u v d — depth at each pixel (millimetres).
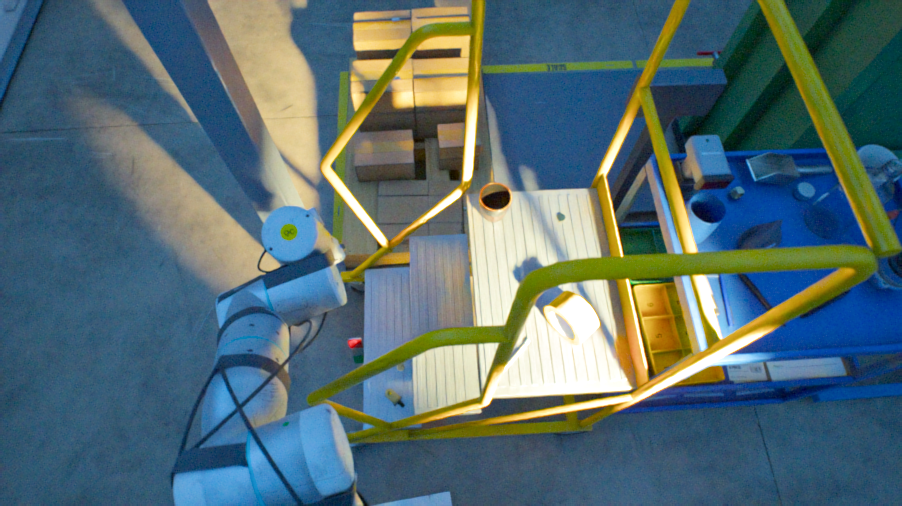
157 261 2144
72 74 2594
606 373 1229
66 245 2178
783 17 654
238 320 800
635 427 1856
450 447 1830
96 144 2404
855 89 1400
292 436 575
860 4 1405
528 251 1364
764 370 1409
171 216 2236
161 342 1996
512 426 1708
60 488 1771
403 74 2023
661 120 1439
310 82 2558
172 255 2156
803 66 620
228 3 2807
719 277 1154
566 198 1436
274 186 1398
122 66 2614
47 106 2506
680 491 1764
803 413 1871
